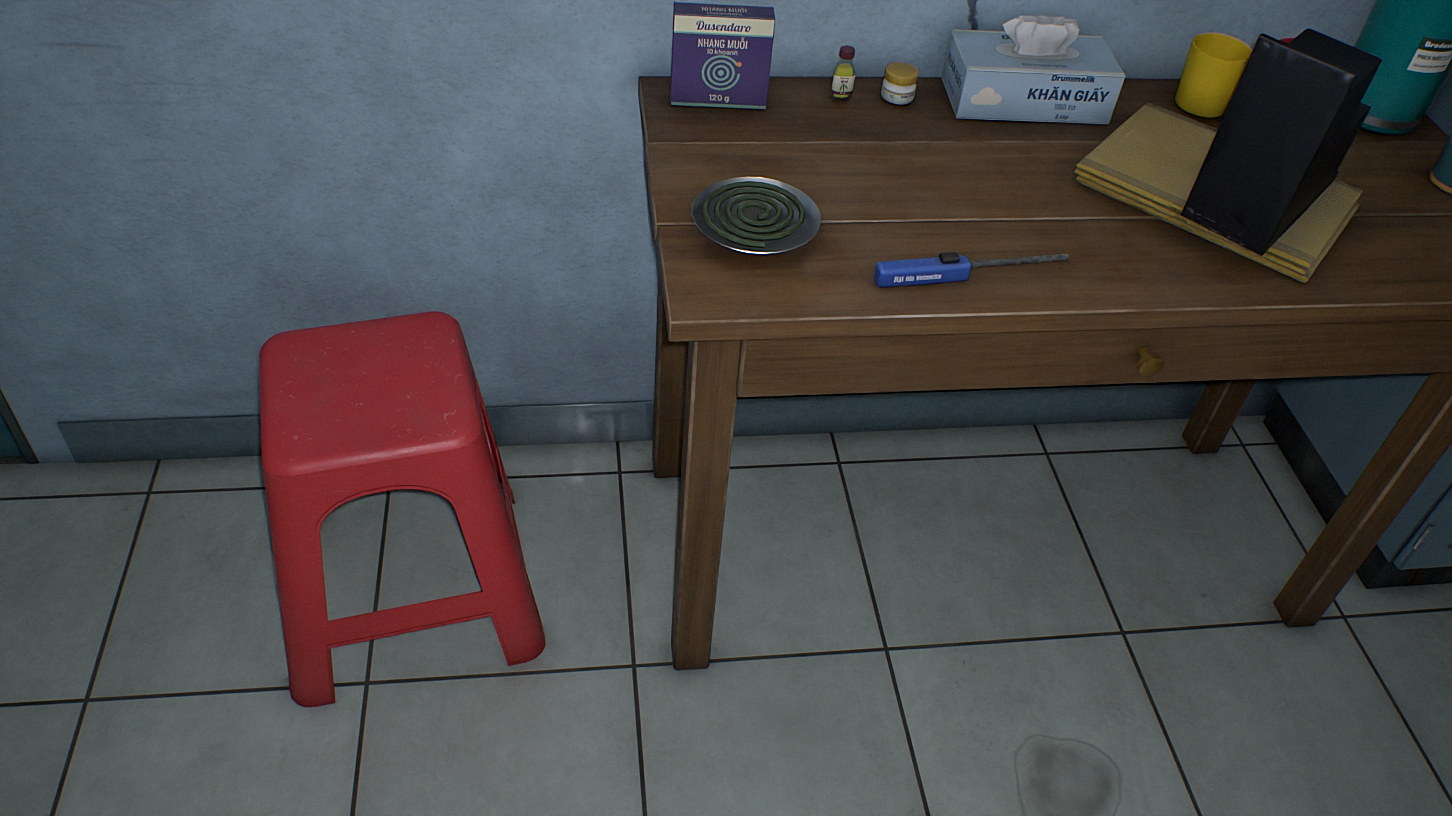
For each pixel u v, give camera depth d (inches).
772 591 73.60
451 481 58.52
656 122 58.18
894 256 51.50
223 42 57.71
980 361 52.58
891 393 81.87
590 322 73.95
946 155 57.79
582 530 76.05
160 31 56.90
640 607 72.02
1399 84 60.37
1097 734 67.80
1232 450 85.71
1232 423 83.00
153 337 70.50
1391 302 51.71
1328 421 79.74
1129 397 85.23
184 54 57.90
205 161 62.36
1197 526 80.06
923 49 62.82
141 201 63.63
